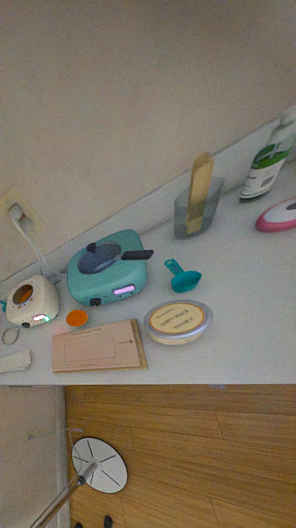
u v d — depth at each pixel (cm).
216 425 84.4
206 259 34.5
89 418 124.0
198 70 22.6
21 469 90.7
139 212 40.1
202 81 23.4
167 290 37.2
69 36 20.3
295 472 67.4
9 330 70.2
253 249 30.4
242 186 34.6
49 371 50.5
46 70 22.5
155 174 33.9
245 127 27.7
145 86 23.8
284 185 30.6
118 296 40.2
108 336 39.7
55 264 57.5
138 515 91.5
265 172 28.1
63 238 48.7
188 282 35.0
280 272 27.4
